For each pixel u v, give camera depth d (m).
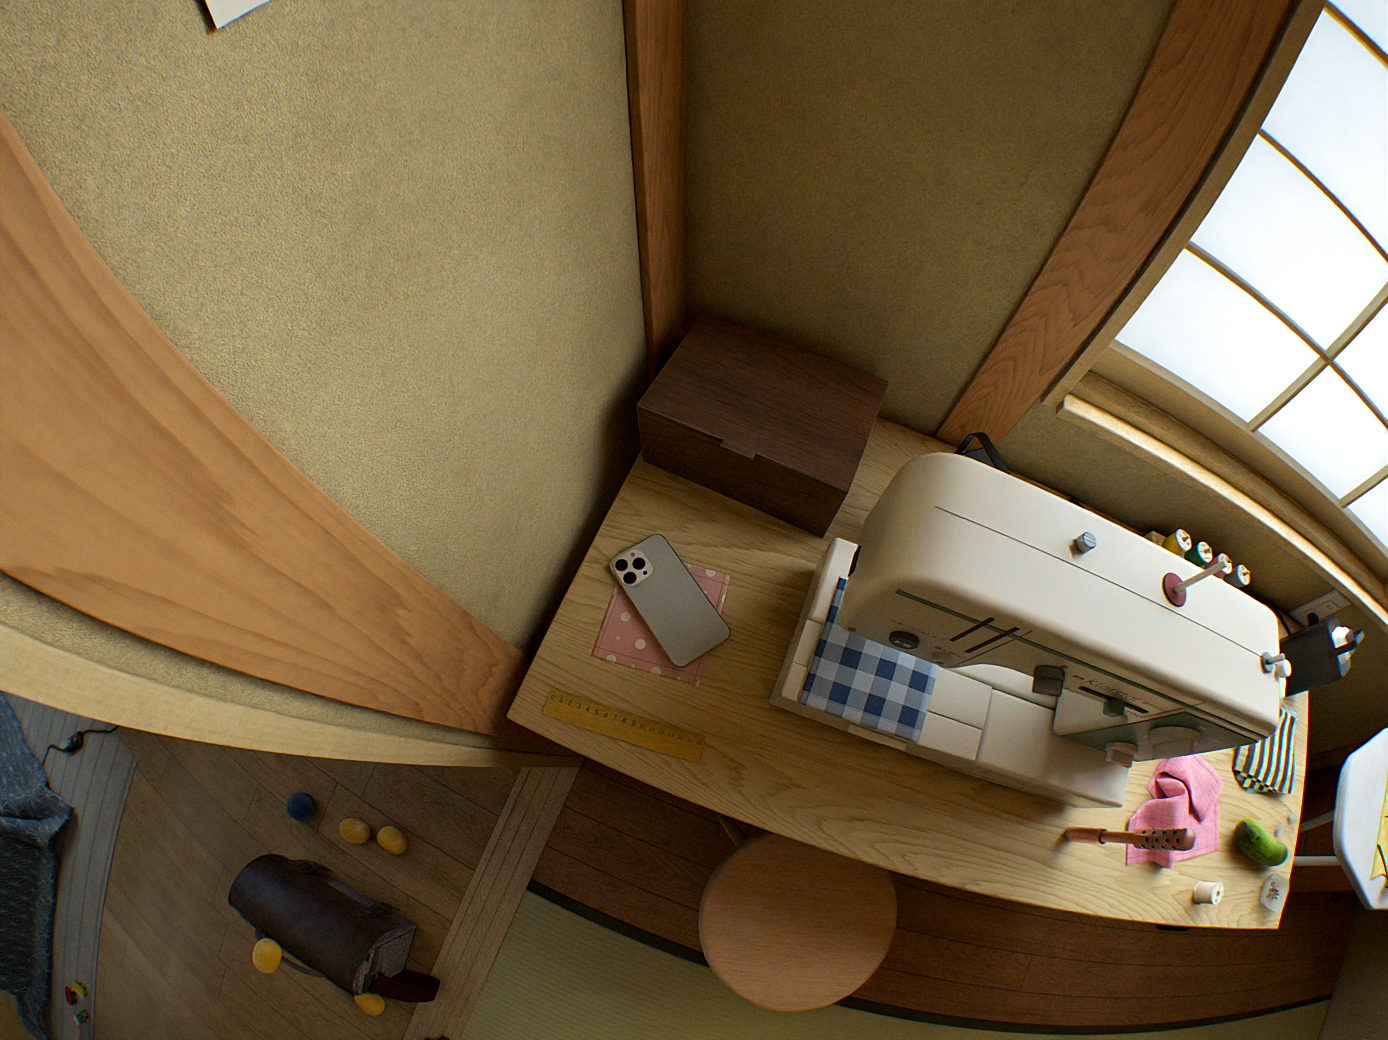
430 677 0.384
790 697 0.449
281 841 1.030
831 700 0.447
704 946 0.638
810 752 0.508
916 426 0.683
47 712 1.064
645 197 0.425
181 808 1.026
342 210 0.178
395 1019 0.865
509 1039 0.872
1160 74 0.193
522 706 0.524
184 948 0.840
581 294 0.419
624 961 0.971
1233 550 0.550
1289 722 0.459
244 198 0.132
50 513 0.093
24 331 0.066
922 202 0.412
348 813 1.079
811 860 0.687
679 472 0.629
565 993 0.932
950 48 0.275
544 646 0.551
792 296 0.581
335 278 0.193
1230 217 0.288
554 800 1.121
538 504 0.501
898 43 0.290
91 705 0.122
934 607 0.296
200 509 0.158
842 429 0.536
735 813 0.483
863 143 0.385
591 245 0.398
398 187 0.200
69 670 0.111
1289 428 0.411
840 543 0.510
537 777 1.140
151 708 0.154
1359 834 0.310
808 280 0.551
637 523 0.612
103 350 0.098
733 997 0.935
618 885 1.045
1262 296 0.318
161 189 0.097
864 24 0.286
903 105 0.337
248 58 0.096
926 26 0.267
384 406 0.259
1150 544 0.290
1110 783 0.404
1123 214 0.313
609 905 1.025
